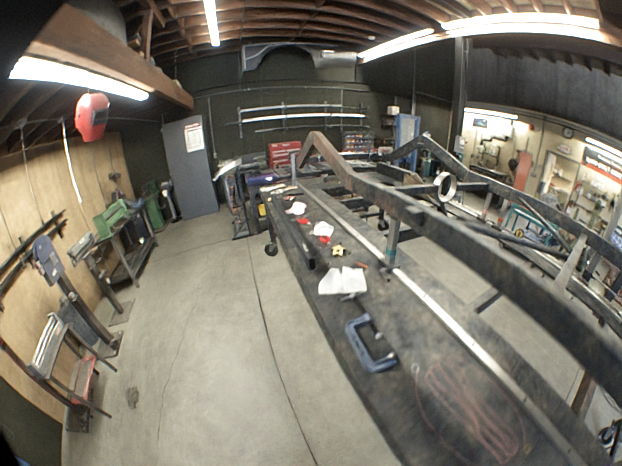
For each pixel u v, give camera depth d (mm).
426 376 607
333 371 1568
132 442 710
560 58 2639
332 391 1425
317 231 1335
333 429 1179
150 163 3309
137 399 1040
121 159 2716
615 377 170
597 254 800
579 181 3103
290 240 1303
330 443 1093
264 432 1117
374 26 2299
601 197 2537
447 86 5399
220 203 4765
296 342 1786
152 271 2524
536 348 1546
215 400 1253
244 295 2240
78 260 1098
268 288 2348
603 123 2651
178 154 3218
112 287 2137
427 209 728
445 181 3285
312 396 1385
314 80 4022
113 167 2423
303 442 1088
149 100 1661
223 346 1681
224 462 870
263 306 2121
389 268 1033
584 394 396
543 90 4287
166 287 2261
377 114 5222
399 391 572
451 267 2700
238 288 2328
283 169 3478
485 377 573
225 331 1821
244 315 2005
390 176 2693
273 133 4433
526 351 1545
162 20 748
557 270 1062
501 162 5218
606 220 2622
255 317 1994
